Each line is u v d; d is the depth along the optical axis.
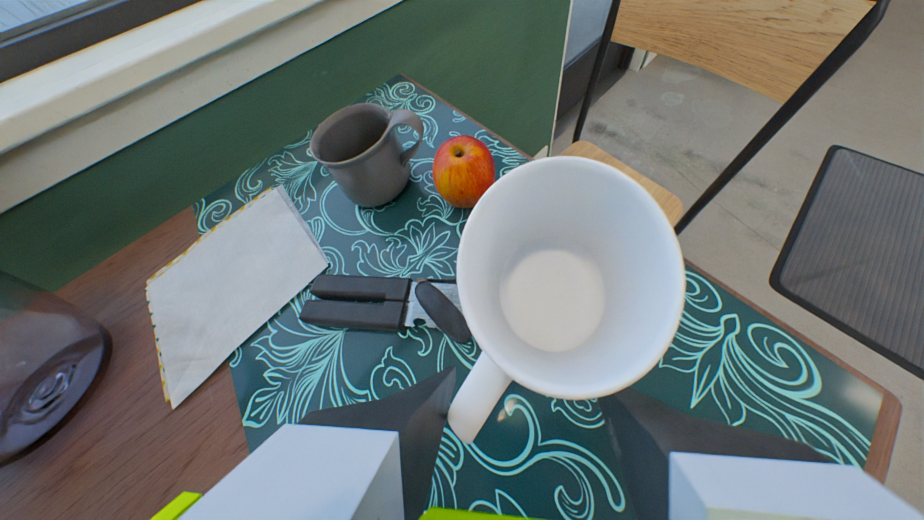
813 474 0.051
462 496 0.168
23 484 0.208
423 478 0.082
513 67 0.788
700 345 0.193
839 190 1.027
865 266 0.878
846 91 1.294
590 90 0.633
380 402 0.086
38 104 0.259
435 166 0.240
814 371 0.177
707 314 0.202
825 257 0.909
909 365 0.740
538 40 0.803
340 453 0.062
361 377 0.212
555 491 0.164
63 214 0.335
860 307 0.821
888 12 1.566
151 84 0.323
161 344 0.250
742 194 1.084
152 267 0.307
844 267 0.885
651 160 1.236
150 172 0.370
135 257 0.319
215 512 0.050
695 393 0.179
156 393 0.231
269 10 0.336
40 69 0.310
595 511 0.157
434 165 0.242
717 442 0.062
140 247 0.326
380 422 0.074
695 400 0.177
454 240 0.267
